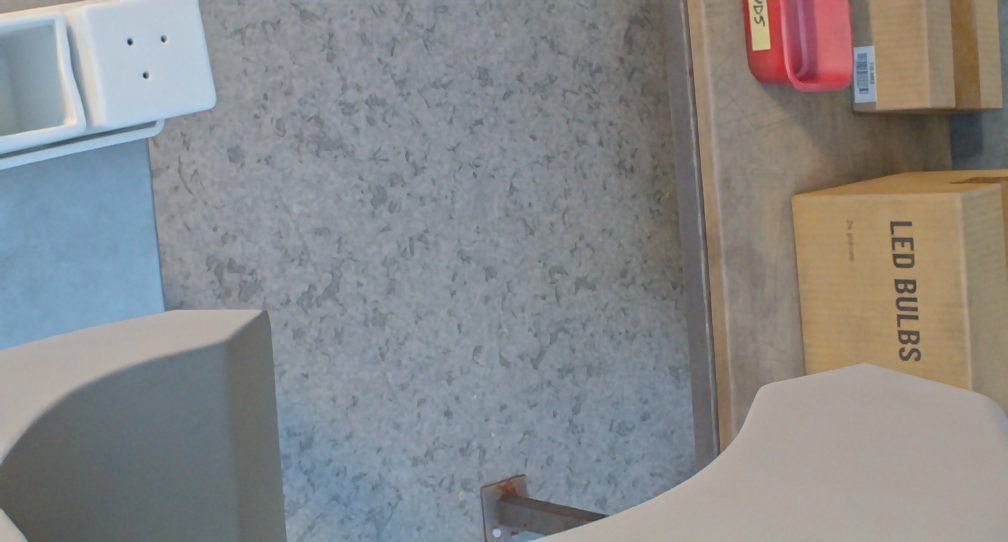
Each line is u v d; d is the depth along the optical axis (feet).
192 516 0.433
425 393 4.289
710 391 3.689
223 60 3.778
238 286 3.838
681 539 0.280
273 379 0.534
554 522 4.269
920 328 3.530
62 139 1.486
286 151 3.926
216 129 3.773
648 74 4.908
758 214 3.702
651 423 4.976
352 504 4.118
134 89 1.393
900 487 0.311
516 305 4.526
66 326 1.604
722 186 3.598
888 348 3.621
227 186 3.803
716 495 0.301
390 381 4.199
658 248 4.969
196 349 0.425
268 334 0.523
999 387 3.543
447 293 4.334
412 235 4.236
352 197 4.084
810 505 0.297
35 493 0.339
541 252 4.591
